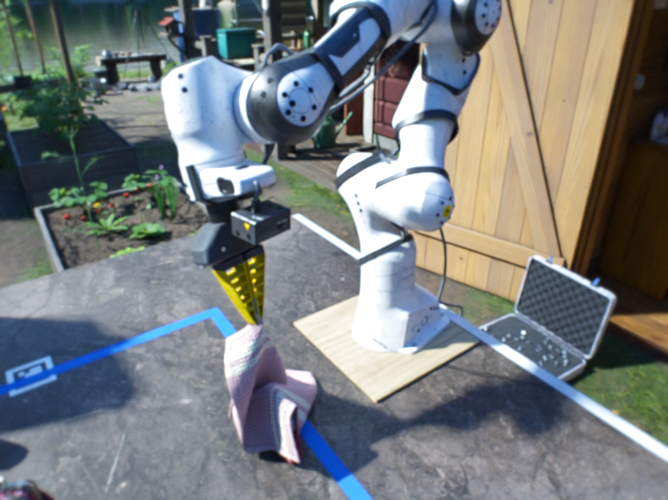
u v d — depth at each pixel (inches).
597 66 76.38
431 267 112.31
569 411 34.34
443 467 30.33
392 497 28.51
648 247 101.02
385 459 30.89
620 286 107.51
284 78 22.56
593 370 83.55
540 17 79.05
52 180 138.90
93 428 32.93
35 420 33.46
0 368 38.10
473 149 95.18
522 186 90.79
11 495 24.47
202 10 245.90
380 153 35.19
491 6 29.92
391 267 36.69
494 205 96.63
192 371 38.07
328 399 35.50
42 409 34.37
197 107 23.85
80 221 103.62
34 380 36.95
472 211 100.27
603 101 77.65
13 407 34.48
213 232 25.64
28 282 49.61
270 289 48.61
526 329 90.62
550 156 86.22
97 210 102.74
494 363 38.91
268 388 30.77
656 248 99.72
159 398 35.49
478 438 32.32
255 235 24.00
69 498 28.22
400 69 182.79
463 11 29.77
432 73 33.86
